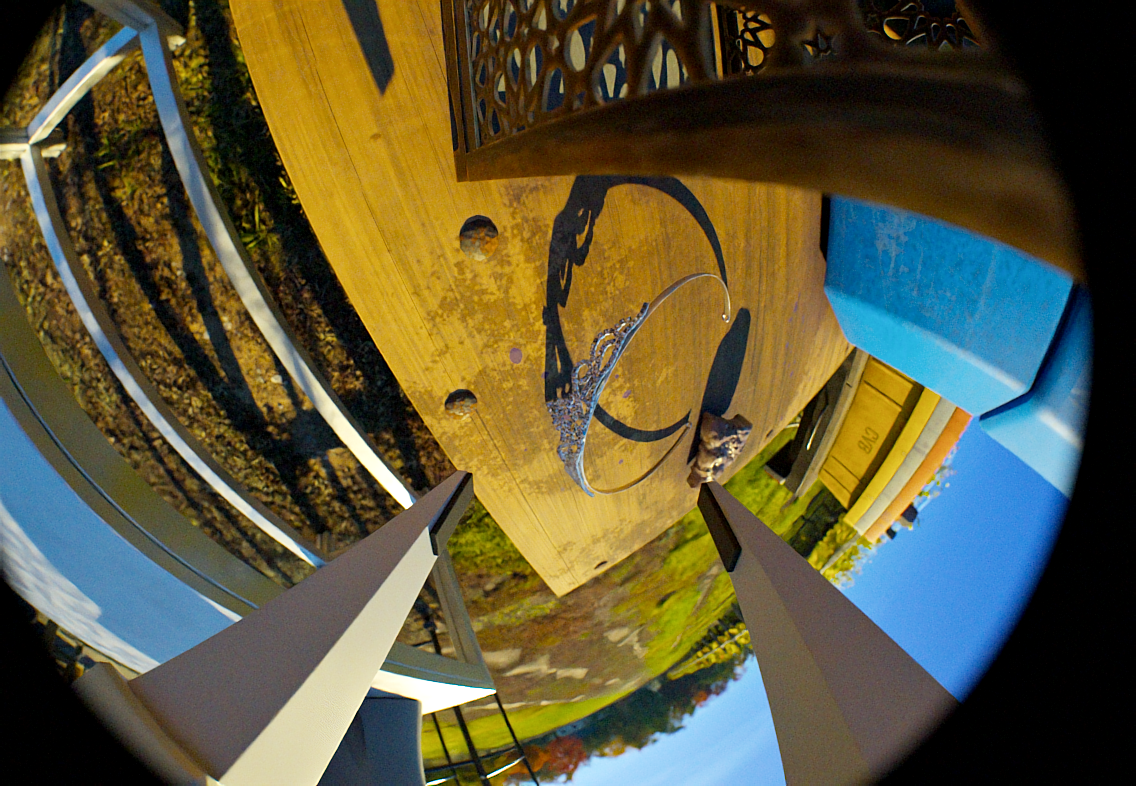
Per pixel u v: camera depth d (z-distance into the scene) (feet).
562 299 0.492
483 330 0.463
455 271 0.416
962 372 0.421
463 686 1.201
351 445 2.049
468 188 0.380
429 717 8.322
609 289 0.518
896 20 0.601
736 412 0.880
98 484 0.316
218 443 2.034
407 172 0.347
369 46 0.269
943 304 0.411
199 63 1.087
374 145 0.320
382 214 0.355
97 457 0.340
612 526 0.854
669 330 0.611
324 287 2.010
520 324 0.482
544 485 0.652
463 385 0.486
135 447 1.711
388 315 0.404
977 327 0.329
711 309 0.640
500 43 0.186
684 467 0.876
